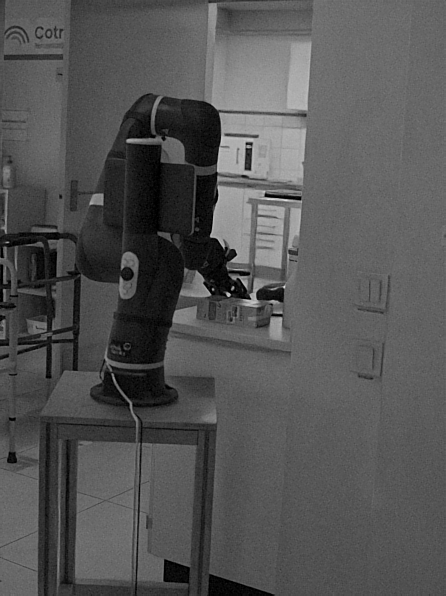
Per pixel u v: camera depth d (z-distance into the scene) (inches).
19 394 195.21
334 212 98.22
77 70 185.44
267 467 107.72
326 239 99.03
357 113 95.65
